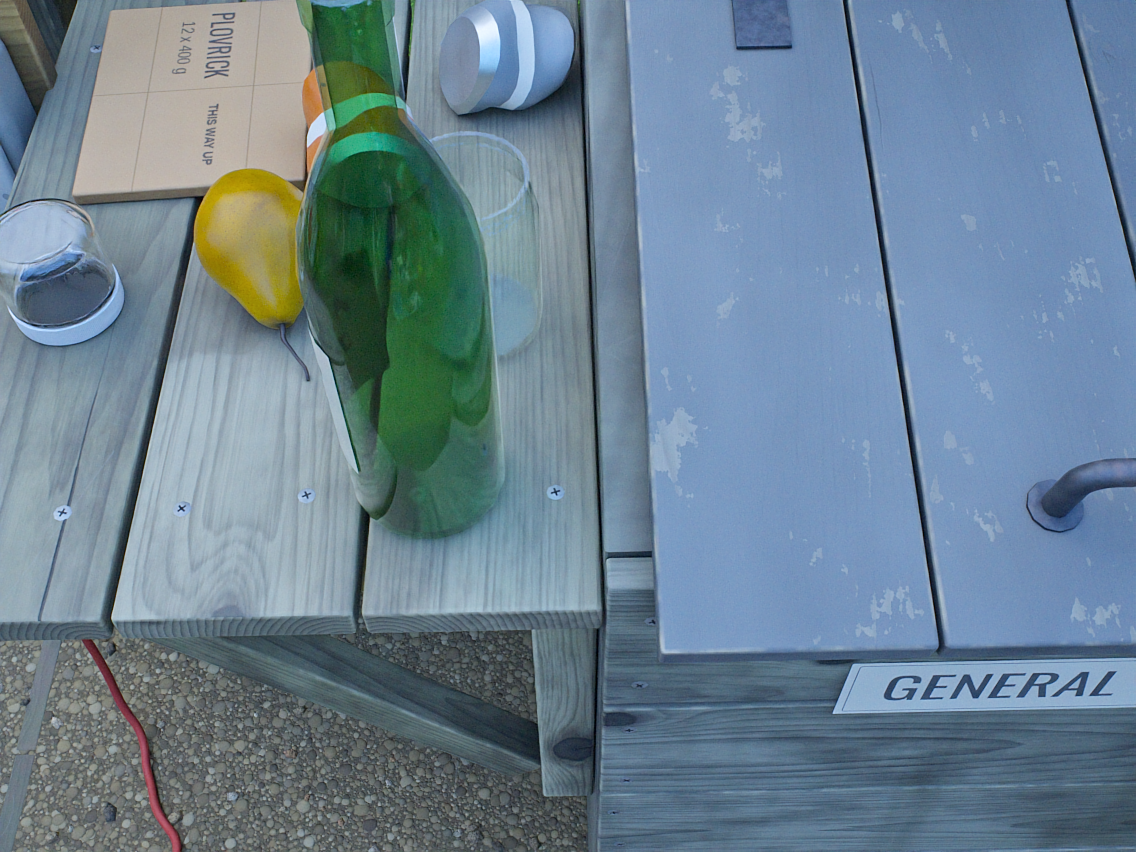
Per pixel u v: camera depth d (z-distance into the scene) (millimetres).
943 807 768
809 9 638
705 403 543
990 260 573
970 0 640
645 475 554
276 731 1332
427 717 757
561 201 695
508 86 711
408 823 1272
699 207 587
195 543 566
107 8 803
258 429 604
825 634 499
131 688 1363
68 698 1357
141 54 760
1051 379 547
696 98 614
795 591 507
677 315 562
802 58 624
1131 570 510
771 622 502
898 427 538
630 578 533
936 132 604
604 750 679
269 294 613
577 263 667
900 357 555
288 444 598
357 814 1278
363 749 1319
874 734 667
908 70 620
